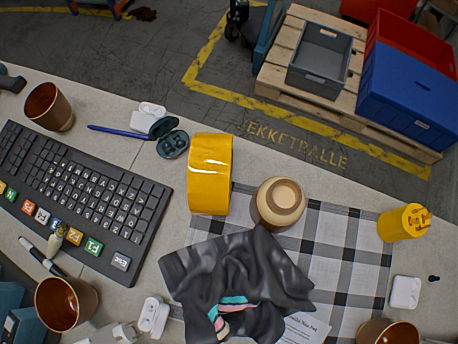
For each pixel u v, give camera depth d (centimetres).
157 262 38.2
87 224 38.3
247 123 146.4
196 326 29.2
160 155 42.4
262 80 138.8
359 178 134.3
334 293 35.5
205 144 31.9
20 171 41.7
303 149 140.5
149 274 37.6
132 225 37.7
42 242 39.2
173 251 38.8
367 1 144.7
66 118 42.8
